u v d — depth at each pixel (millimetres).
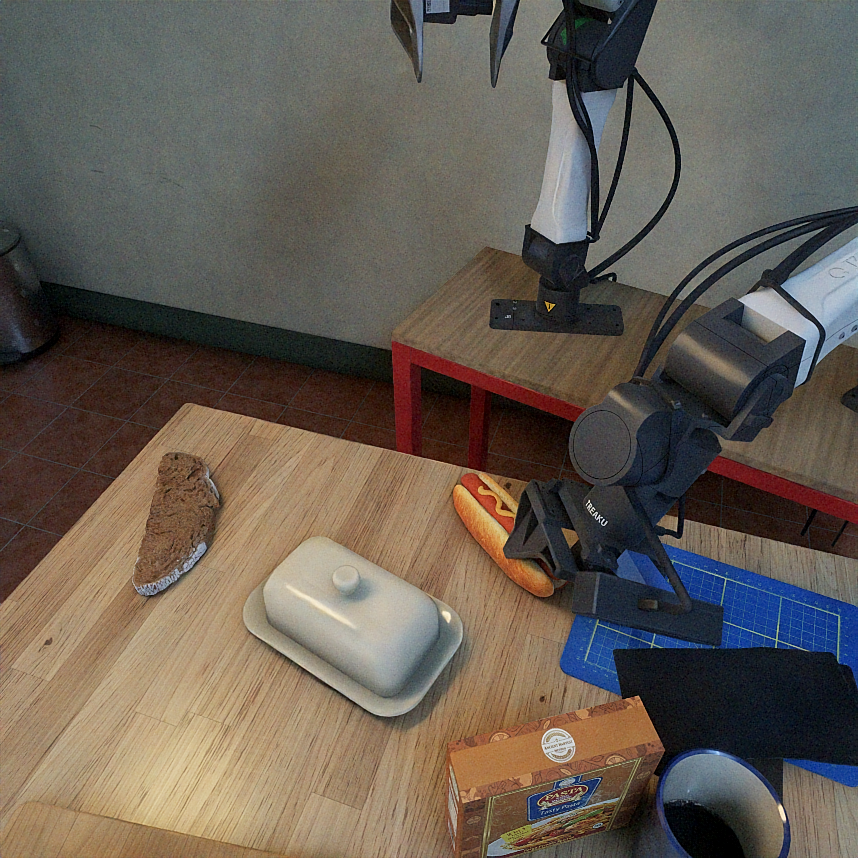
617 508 559
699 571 689
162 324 2288
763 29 1281
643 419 472
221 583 685
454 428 1981
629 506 554
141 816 530
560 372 994
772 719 577
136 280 2207
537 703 594
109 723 583
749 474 886
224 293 2122
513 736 445
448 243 1769
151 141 1859
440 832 522
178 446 827
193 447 825
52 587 682
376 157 1683
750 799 472
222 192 1890
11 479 1842
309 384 2128
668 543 719
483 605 665
